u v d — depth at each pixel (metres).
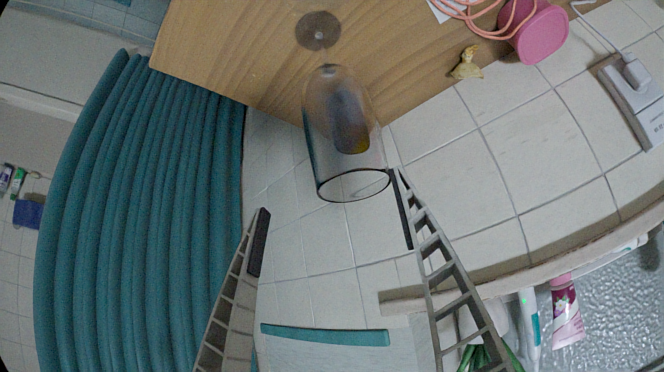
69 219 0.316
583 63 0.189
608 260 0.194
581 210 0.190
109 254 0.388
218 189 0.738
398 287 0.363
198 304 0.531
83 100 0.443
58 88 0.351
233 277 0.080
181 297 0.501
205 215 0.664
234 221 0.782
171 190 0.599
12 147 0.335
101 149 0.442
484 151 0.307
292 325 0.524
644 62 0.096
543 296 0.279
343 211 0.484
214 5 0.176
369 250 0.420
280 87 0.314
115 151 0.479
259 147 0.839
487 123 0.310
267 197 0.720
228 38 0.220
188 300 0.517
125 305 0.370
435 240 0.060
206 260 0.619
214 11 0.182
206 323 0.521
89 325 0.265
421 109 0.399
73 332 0.224
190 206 0.634
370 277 0.405
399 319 0.345
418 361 0.311
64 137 0.652
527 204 0.250
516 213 0.260
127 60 0.584
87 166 0.393
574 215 0.197
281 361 0.539
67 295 0.250
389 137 0.439
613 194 0.156
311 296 0.499
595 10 0.148
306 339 0.473
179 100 0.717
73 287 0.277
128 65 0.565
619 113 0.149
